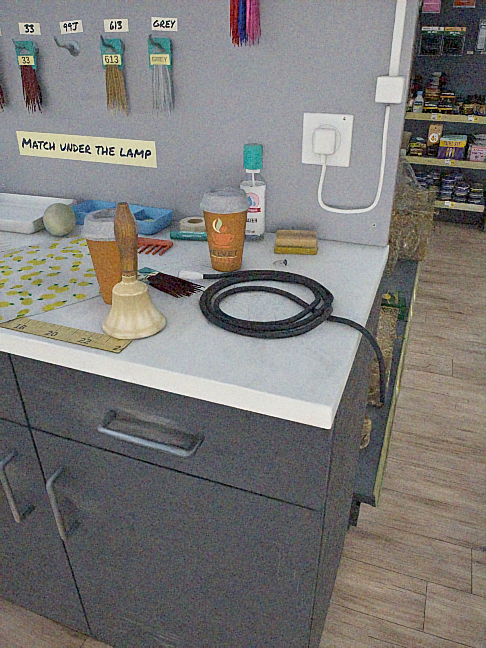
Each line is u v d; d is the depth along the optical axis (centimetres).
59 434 73.1
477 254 317.0
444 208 366.1
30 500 85.3
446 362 210.5
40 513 86.2
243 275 78.0
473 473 155.9
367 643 111.2
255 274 78.4
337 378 55.6
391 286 242.4
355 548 133.0
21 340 63.2
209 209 74.8
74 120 100.2
